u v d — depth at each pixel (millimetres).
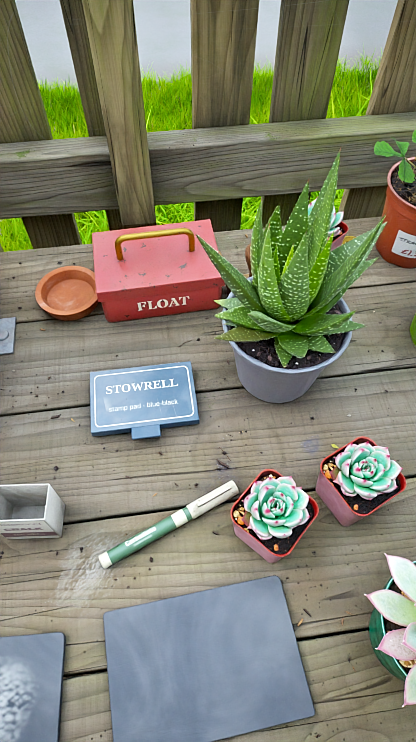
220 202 731
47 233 735
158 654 386
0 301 584
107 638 392
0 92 561
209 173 642
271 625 397
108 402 495
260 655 386
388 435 493
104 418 486
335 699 376
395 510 453
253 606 404
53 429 495
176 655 386
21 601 411
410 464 477
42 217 710
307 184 363
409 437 492
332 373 532
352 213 784
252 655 386
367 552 433
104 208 665
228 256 624
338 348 442
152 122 2121
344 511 416
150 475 470
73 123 2073
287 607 404
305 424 499
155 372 515
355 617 406
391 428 497
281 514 383
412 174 509
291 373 424
